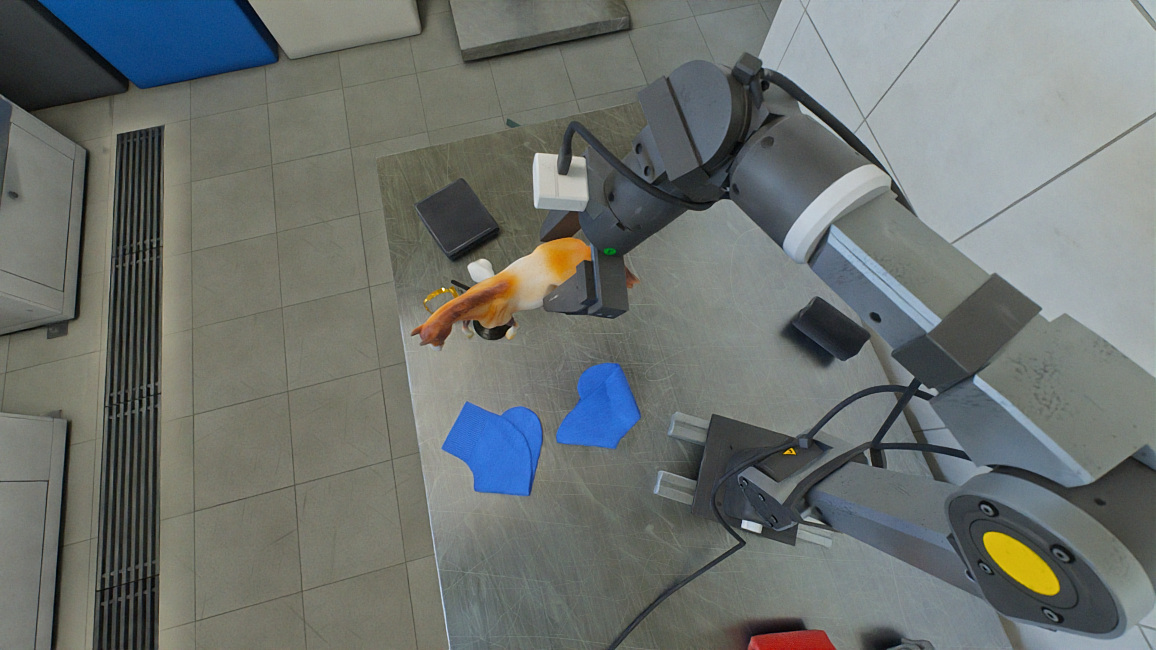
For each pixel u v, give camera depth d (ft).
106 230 5.559
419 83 6.205
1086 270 1.339
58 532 4.489
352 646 4.261
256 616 4.337
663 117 0.878
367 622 4.319
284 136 5.956
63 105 6.117
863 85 1.968
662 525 1.979
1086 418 0.569
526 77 6.228
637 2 6.626
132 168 5.833
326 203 5.659
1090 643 1.598
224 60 6.105
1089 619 0.566
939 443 2.043
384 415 4.889
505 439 2.073
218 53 6.004
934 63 1.635
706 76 0.816
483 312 1.388
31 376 5.029
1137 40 1.119
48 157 5.312
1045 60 1.311
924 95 1.703
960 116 1.590
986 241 1.609
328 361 5.067
